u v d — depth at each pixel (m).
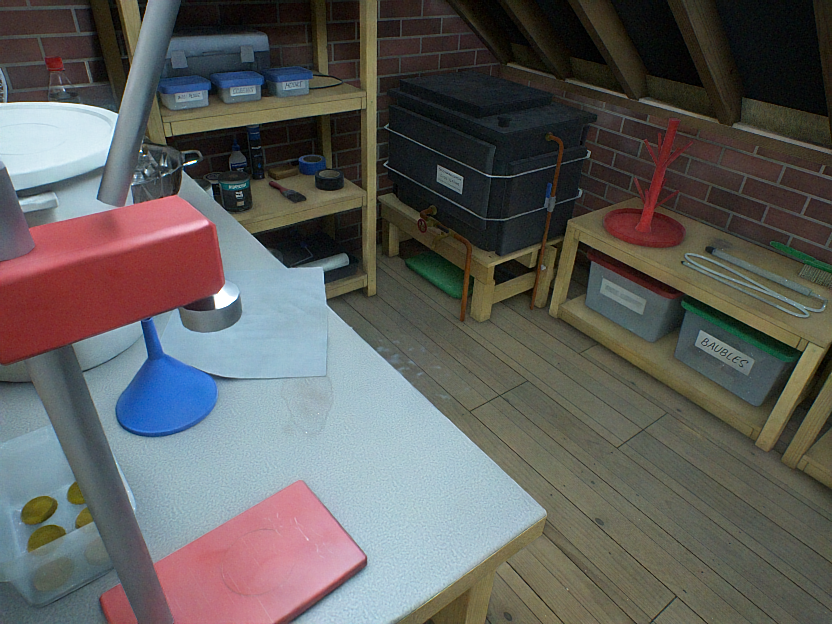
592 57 2.448
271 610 0.479
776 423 1.807
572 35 2.370
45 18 1.718
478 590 0.630
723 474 1.781
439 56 2.639
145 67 0.272
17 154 0.616
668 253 2.036
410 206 2.624
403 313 2.440
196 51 1.800
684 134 2.237
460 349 2.249
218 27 1.894
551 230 2.393
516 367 2.172
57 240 0.282
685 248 2.076
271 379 0.740
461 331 2.351
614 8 2.004
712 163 2.184
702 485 1.742
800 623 1.400
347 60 2.372
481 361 2.193
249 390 0.721
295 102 1.900
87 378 0.726
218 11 1.993
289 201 2.137
